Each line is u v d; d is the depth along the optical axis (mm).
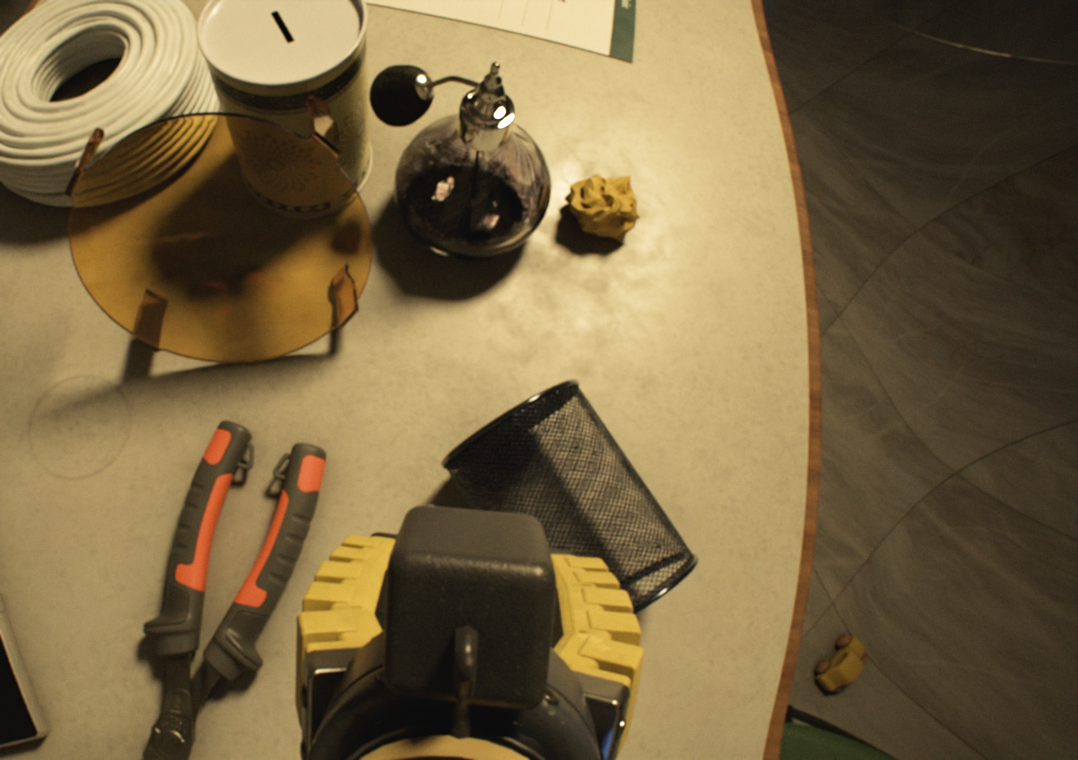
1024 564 1180
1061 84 1521
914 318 1351
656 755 318
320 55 323
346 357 392
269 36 329
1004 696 1115
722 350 384
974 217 1427
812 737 681
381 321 398
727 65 453
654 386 379
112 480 375
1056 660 1135
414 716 99
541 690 89
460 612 90
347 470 371
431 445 374
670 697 327
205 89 422
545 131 435
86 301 410
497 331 393
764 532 351
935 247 1407
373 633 141
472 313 397
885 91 1562
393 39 464
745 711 320
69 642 349
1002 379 1297
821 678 1095
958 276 1380
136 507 370
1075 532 1200
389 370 388
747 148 428
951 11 1620
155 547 363
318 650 128
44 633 350
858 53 1608
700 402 375
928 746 1088
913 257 1401
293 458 355
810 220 1437
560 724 97
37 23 416
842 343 1340
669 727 322
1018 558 1183
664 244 406
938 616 1149
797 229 408
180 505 369
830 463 1261
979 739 1095
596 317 393
